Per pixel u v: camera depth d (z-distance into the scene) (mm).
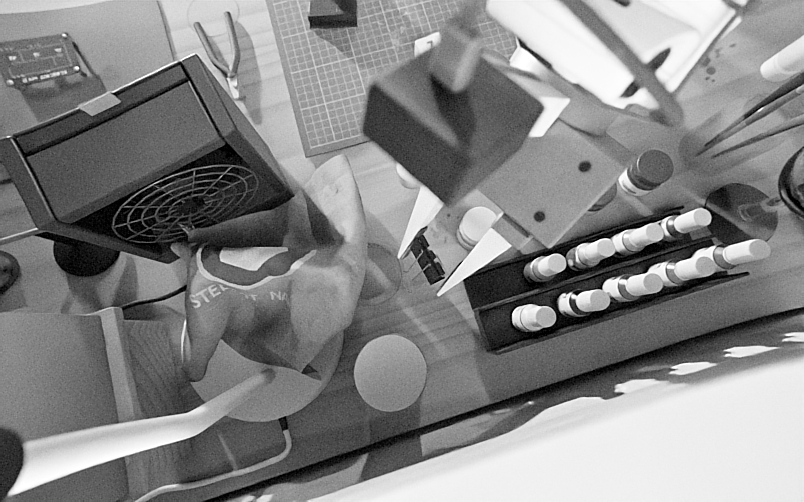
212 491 472
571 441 233
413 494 229
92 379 374
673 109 140
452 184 134
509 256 515
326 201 461
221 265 404
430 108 133
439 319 502
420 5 575
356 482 393
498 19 182
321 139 542
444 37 128
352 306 393
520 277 506
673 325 498
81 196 340
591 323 441
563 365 491
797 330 447
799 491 229
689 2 187
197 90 356
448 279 322
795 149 535
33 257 522
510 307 470
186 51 570
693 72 198
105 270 516
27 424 311
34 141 349
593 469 230
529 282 505
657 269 452
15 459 160
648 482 229
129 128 350
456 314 503
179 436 270
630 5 182
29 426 312
